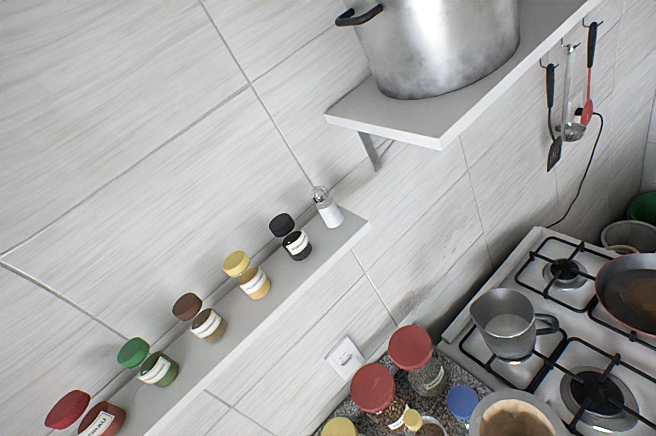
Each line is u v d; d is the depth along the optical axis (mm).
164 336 637
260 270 614
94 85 470
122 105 495
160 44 498
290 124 649
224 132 586
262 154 636
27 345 522
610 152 1577
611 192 1745
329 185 743
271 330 775
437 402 974
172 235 589
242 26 552
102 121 487
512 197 1199
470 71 519
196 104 549
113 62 474
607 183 1675
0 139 440
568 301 1064
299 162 685
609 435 834
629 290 977
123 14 465
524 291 1138
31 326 517
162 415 540
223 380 742
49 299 517
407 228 934
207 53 536
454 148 942
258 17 561
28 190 466
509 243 1290
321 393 939
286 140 655
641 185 1968
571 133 1162
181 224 592
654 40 1441
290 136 656
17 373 529
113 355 595
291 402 883
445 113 509
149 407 560
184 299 572
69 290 528
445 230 1036
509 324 1040
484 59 513
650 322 910
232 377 753
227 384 751
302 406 912
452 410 853
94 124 483
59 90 453
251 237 675
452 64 511
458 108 504
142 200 547
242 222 655
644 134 1748
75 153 481
